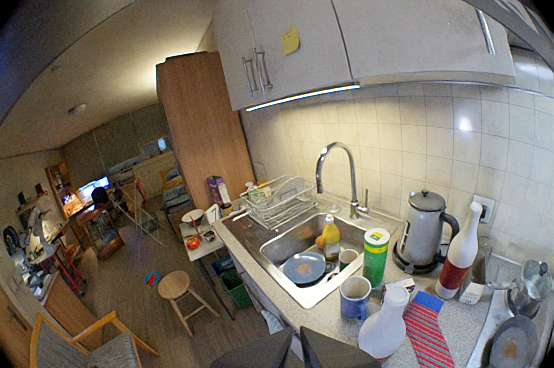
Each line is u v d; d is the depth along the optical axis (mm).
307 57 465
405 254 506
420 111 511
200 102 1453
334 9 325
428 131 514
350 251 750
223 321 1380
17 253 500
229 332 1273
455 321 282
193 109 1438
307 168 1170
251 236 903
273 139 1383
